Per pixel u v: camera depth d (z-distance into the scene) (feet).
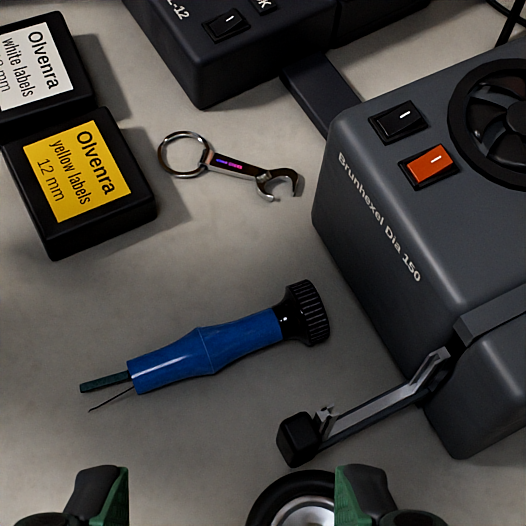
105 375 1.384
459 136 1.191
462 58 1.707
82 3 1.711
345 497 0.690
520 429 1.386
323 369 1.410
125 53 1.664
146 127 1.593
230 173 1.549
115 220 1.440
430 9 1.757
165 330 1.423
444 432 1.306
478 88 1.245
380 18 1.694
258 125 1.610
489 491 1.340
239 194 1.543
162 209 1.521
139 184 1.449
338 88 1.617
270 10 1.535
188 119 1.606
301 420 1.141
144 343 1.411
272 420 1.368
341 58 1.689
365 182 1.193
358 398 1.392
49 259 1.466
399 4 1.686
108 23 1.693
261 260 1.489
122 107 1.609
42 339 1.404
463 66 1.265
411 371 1.334
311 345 1.427
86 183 1.444
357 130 1.202
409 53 1.705
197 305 1.446
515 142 1.187
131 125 1.593
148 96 1.623
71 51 1.561
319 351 1.423
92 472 0.718
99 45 1.668
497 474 1.352
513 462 1.362
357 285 1.393
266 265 1.486
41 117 1.514
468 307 1.102
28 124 1.516
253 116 1.618
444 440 1.320
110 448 1.334
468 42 1.726
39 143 1.472
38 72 1.536
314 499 1.189
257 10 1.531
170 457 1.334
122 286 1.453
